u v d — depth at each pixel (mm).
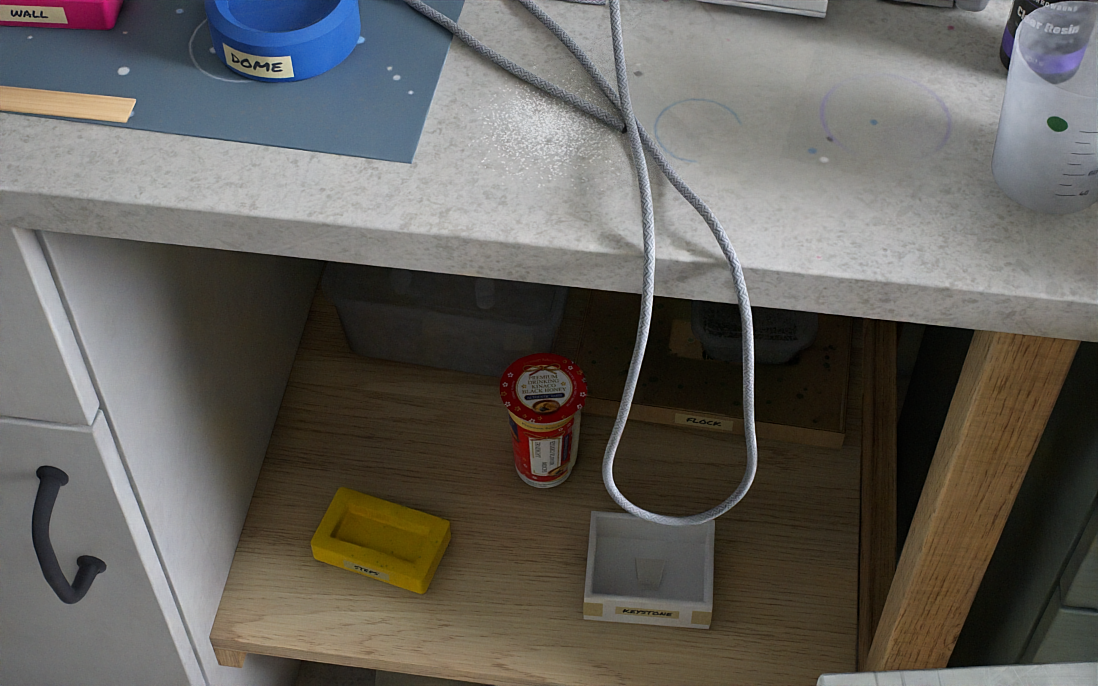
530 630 1255
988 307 748
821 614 1263
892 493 1355
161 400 1080
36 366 921
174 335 1092
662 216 770
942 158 794
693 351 1427
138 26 859
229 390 1238
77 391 936
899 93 824
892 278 745
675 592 1270
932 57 842
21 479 1024
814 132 806
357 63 839
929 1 860
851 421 1381
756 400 1392
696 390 1400
